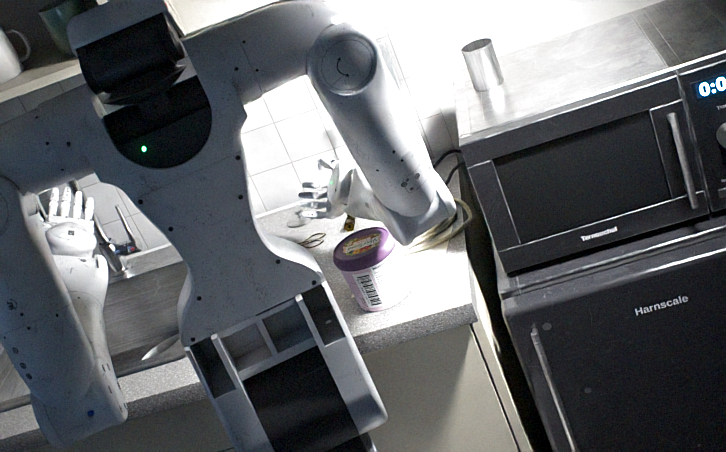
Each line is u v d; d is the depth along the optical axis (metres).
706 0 2.038
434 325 1.689
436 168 2.172
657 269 1.674
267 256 1.260
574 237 1.752
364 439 1.412
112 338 2.322
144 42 1.184
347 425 1.319
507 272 1.790
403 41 2.089
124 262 2.285
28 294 1.160
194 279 1.247
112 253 2.262
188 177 1.213
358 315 1.759
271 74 1.211
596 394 1.793
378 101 1.253
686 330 1.723
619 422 1.821
